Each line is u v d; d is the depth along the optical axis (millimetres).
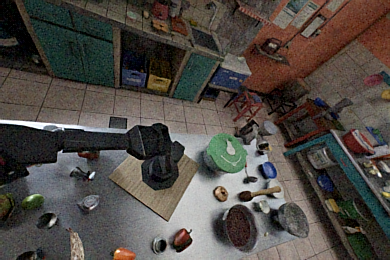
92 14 1280
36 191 602
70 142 299
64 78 1813
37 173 628
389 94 2224
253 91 3433
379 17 2364
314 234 2233
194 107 2504
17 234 533
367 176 1919
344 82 2692
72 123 1614
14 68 1635
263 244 880
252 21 2100
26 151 252
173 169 777
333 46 2695
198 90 2278
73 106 1705
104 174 722
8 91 1524
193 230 763
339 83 2751
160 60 2253
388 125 2237
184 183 850
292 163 2855
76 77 1775
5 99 1481
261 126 1056
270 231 940
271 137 2987
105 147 348
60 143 284
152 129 449
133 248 635
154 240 655
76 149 309
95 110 1787
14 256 508
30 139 258
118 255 576
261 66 2826
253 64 2756
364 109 2456
